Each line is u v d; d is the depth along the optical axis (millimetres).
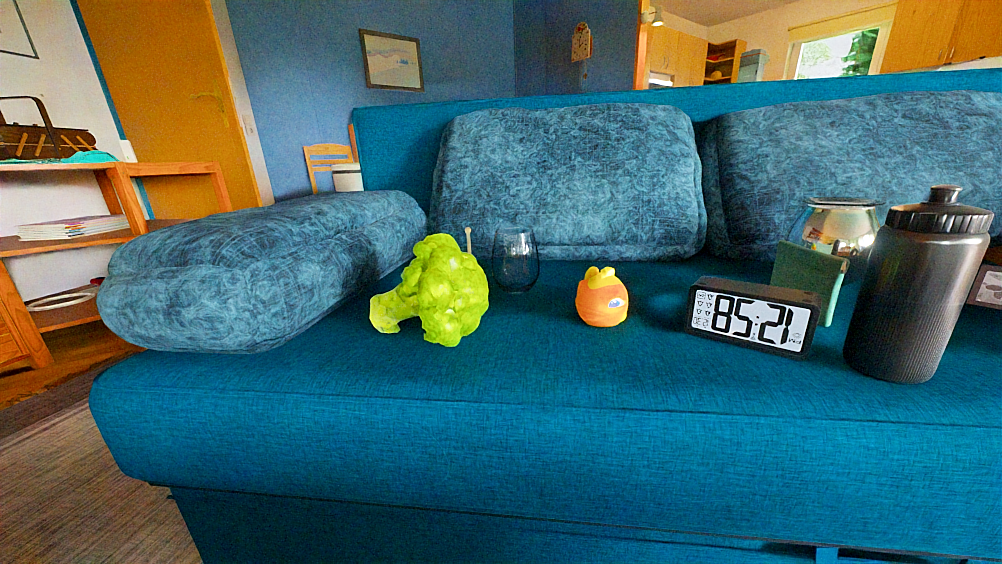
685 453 368
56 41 1853
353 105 3491
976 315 521
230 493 551
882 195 711
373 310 520
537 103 1008
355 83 3456
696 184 850
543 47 4037
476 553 528
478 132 906
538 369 431
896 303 360
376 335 532
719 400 373
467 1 3916
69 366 1385
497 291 691
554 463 393
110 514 767
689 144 877
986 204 684
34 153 1506
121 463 482
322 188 3500
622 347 472
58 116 1862
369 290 716
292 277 465
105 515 766
